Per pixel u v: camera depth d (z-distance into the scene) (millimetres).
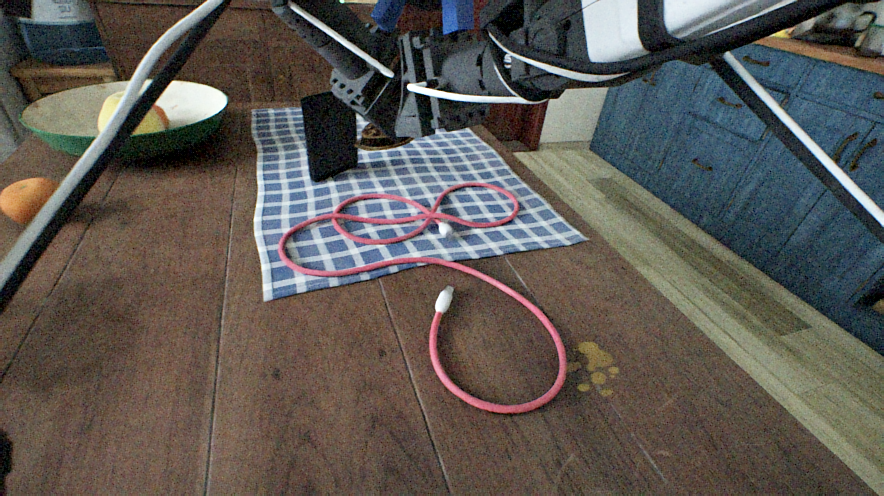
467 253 543
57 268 455
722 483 330
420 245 548
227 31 1494
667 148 2271
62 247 484
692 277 1808
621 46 240
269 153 725
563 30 273
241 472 304
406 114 462
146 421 328
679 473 334
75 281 442
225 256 498
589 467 331
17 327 388
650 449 348
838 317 1633
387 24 461
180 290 446
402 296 470
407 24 2196
